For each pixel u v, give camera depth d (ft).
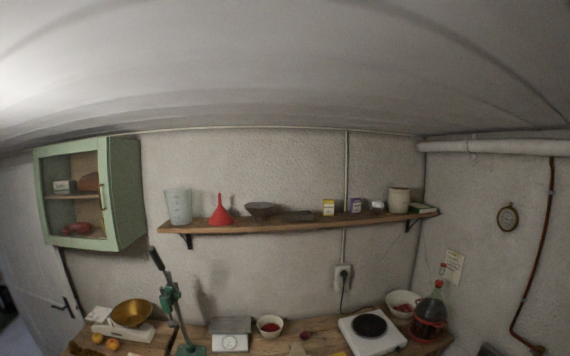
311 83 1.308
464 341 2.436
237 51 0.841
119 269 2.920
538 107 0.952
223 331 2.923
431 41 0.650
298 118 2.558
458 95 1.195
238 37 0.723
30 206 1.987
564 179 1.238
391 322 3.115
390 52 0.812
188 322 3.300
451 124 2.254
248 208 2.790
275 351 2.841
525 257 1.726
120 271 2.926
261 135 3.150
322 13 0.580
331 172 3.430
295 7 0.550
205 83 1.208
